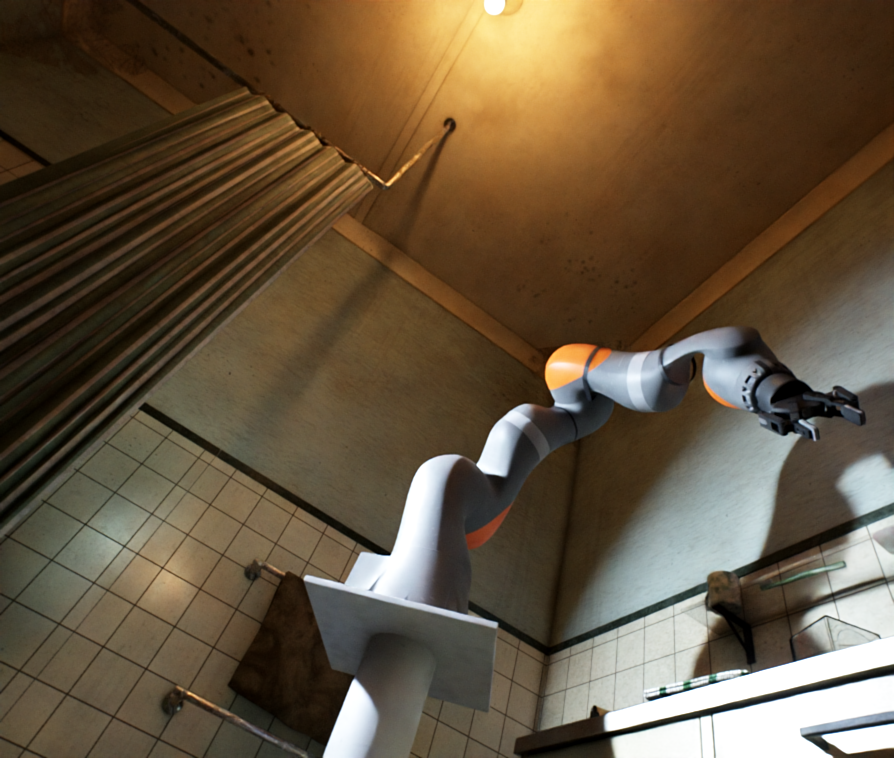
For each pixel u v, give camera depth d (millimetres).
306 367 2098
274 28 2243
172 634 1373
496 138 2286
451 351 2612
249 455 1770
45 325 904
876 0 1740
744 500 1584
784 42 1858
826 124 1966
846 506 1298
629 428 2399
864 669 642
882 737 601
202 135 1388
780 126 2005
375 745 848
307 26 2207
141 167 1218
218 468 1682
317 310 2299
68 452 822
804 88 1920
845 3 1762
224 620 1454
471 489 1212
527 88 2142
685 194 2229
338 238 2644
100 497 1462
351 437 2025
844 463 1372
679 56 1955
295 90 2374
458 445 2289
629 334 2680
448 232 2599
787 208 2163
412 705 914
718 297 2381
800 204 2134
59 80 2257
